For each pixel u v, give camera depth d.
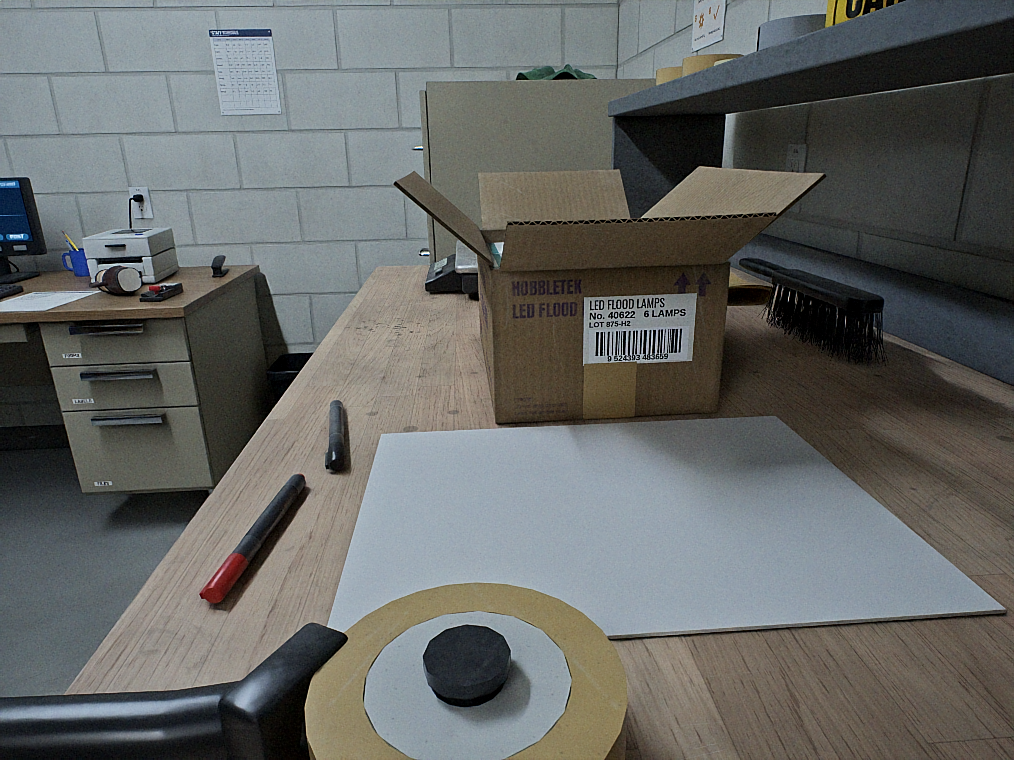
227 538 0.441
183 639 0.349
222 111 2.453
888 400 0.653
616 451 0.549
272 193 2.560
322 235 2.624
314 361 0.815
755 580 0.382
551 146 1.922
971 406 0.634
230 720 0.234
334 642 0.263
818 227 1.131
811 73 0.644
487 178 0.904
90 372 1.935
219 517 0.466
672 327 0.598
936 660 0.324
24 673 1.582
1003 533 0.428
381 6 2.385
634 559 0.404
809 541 0.418
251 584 0.393
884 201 0.951
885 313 0.886
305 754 0.252
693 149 1.441
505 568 0.398
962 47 0.488
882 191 0.954
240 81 2.425
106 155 2.476
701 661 0.327
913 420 0.605
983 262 0.774
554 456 0.542
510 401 0.608
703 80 0.860
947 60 0.564
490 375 0.654
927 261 0.867
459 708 0.234
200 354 2.054
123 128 2.451
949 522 0.442
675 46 1.828
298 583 0.393
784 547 0.413
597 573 0.391
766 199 0.619
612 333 0.595
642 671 0.321
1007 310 0.686
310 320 2.728
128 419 1.987
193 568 0.409
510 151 1.918
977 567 0.394
